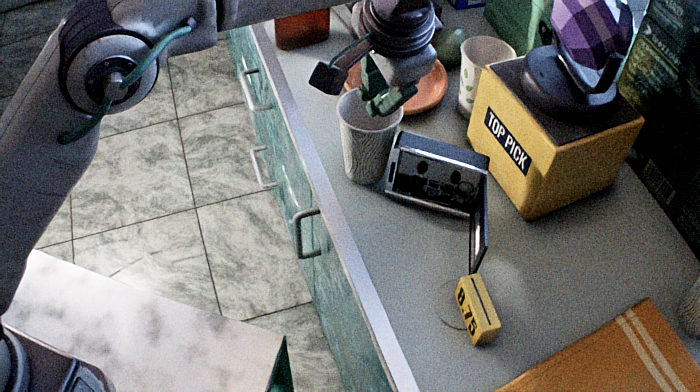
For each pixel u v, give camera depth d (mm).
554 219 730
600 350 604
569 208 743
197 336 811
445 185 716
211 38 369
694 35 608
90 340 789
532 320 636
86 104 340
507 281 668
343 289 799
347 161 730
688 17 608
